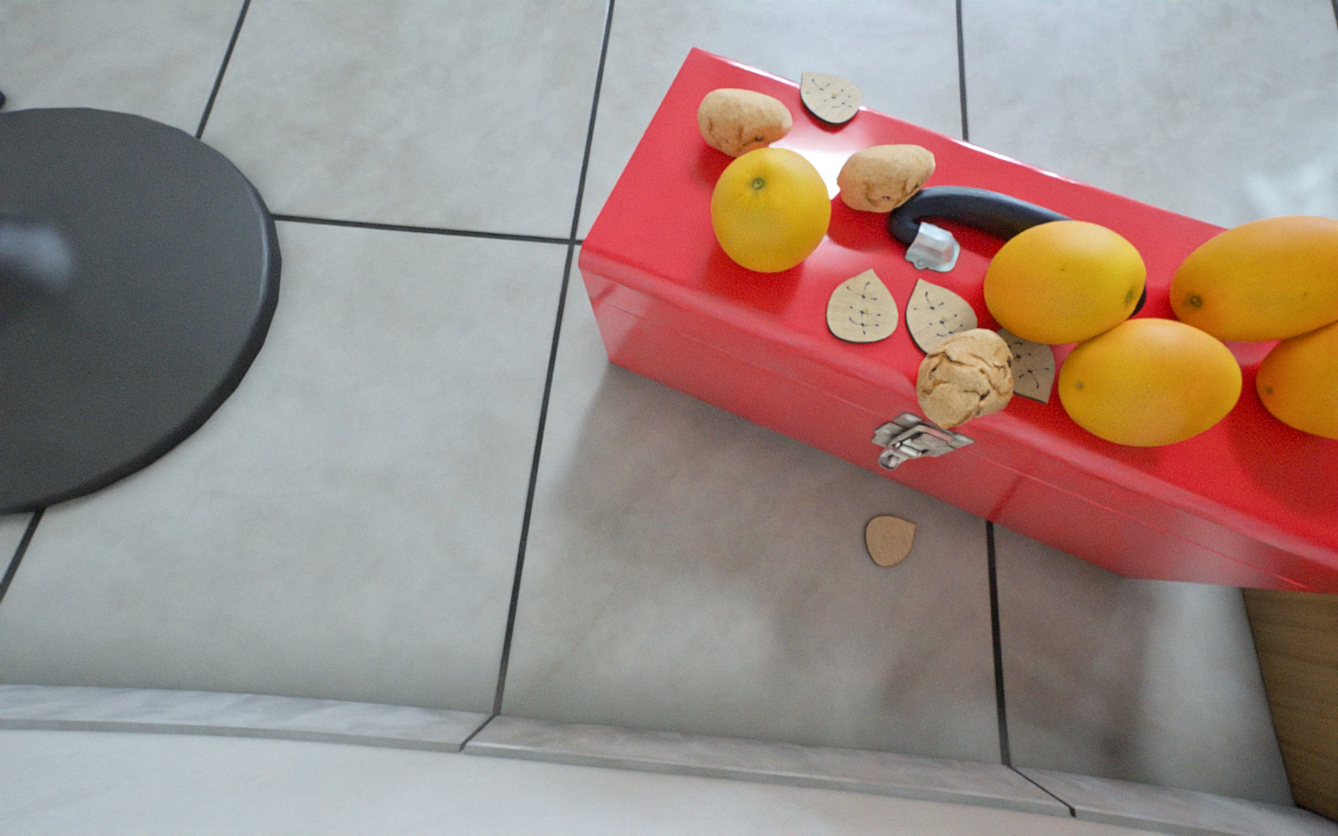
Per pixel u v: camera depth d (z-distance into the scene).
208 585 0.449
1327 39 0.616
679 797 0.324
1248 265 0.272
